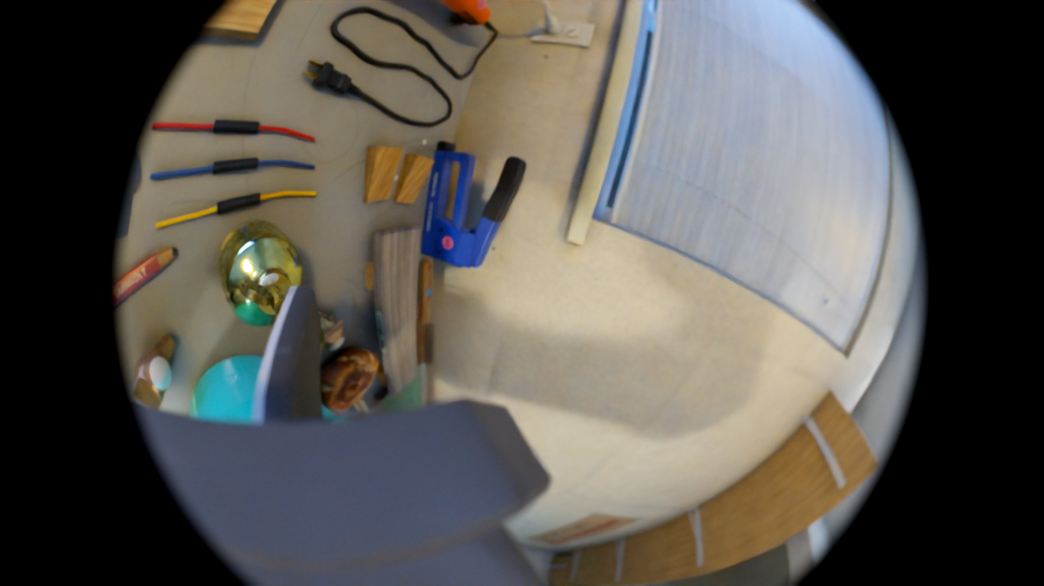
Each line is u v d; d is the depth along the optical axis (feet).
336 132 0.499
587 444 1.817
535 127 1.153
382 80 0.536
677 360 1.320
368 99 0.522
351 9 0.214
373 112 0.591
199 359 0.176
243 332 0.359
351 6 0.209
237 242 0.258
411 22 0.440
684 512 1.921
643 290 1.267
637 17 0.620
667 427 1.507
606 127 0.978
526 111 1.131
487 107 1.180
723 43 0.566
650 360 1.384
